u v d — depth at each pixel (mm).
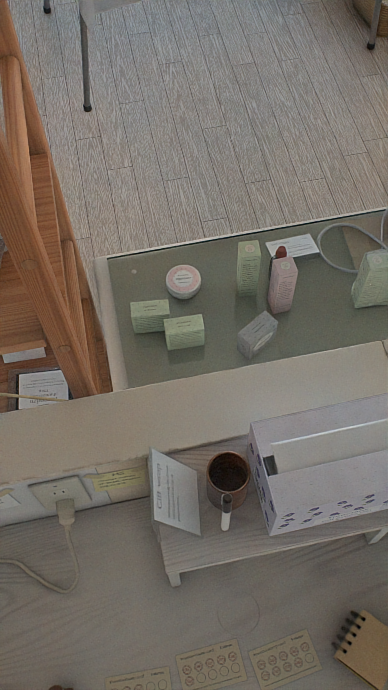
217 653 934
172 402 919
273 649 935
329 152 2649
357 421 798
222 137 2700
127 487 992
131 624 956
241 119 2749
